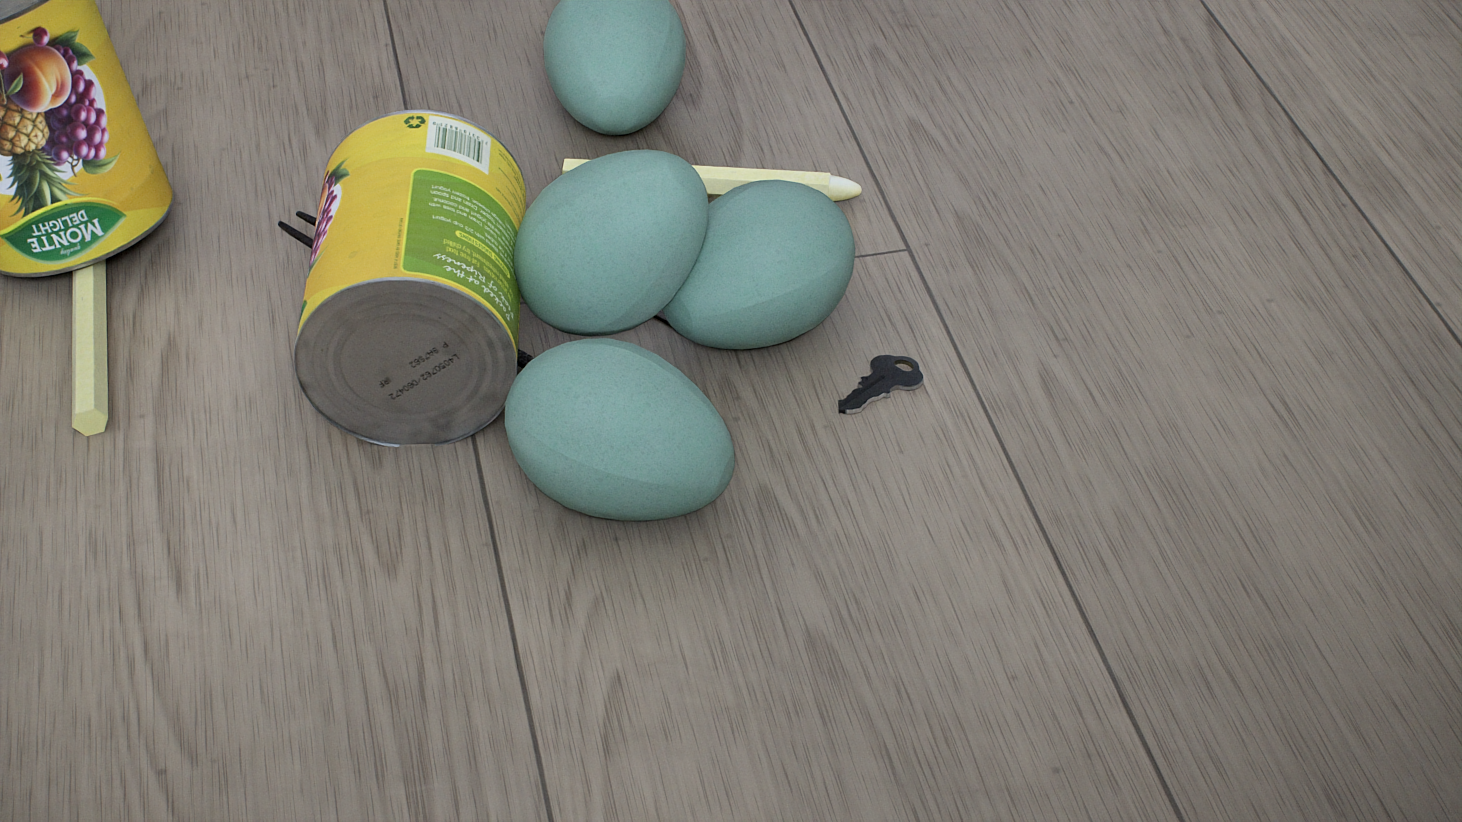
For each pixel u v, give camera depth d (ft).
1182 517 2.565
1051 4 3.445
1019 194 3.061
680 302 2.708
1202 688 2.365
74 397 2.725
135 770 2.310
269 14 3.472
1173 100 3.231
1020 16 3.419
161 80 3.332
